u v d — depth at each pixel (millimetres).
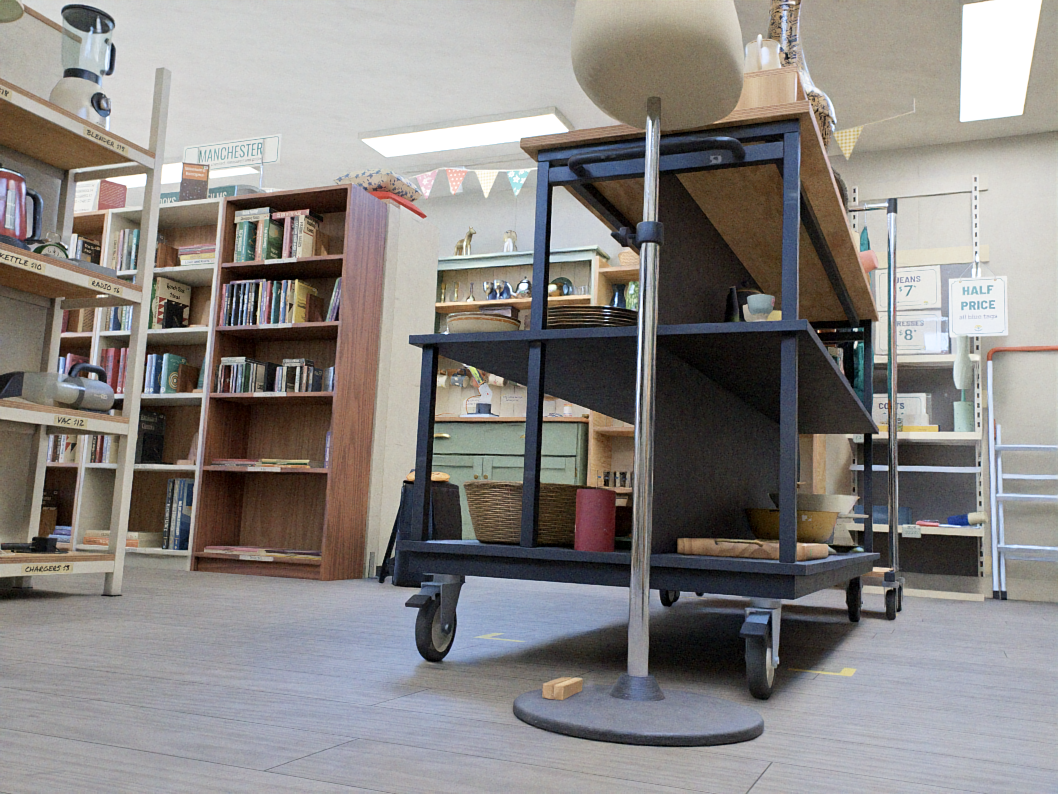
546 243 1850
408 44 4465
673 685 1682
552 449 5514
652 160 1481
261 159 4743
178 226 4722
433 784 993
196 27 4412
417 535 1867
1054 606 4476
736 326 1658
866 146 5398
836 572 2151
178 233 4739
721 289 2286
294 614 2550
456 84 4849
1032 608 4249
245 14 4273
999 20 3991
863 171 5462
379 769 1042
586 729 1231
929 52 4339
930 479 5080
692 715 1299
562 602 3308
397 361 4344
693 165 1751
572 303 5918
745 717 1329
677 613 3095
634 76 1441
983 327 4880
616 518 2242
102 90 2907
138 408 2940
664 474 1811
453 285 6362
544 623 2599
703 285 2118
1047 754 1291
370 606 2858
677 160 1764
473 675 1687
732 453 2380
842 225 2261
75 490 4766
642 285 1455
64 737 1132
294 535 4227
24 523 3017
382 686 1541
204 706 1333
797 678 1836
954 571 4977
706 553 1783
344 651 1910
